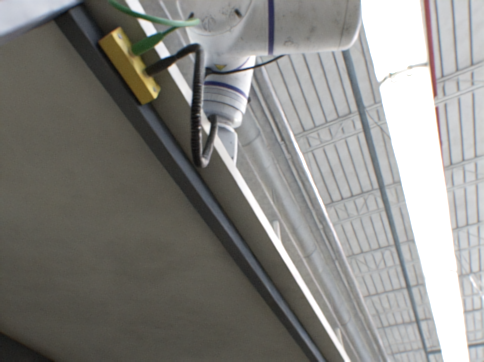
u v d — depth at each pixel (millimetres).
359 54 4810
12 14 213
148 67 332
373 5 1975
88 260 571
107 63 319
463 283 8172
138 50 320
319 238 3614
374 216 6848
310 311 647
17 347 770
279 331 702
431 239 3233
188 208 483
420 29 2007
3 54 350
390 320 9390
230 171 438
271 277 582
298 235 5055
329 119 5487
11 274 606
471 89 4510
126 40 327
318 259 5499
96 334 741
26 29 246
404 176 2729
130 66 322
